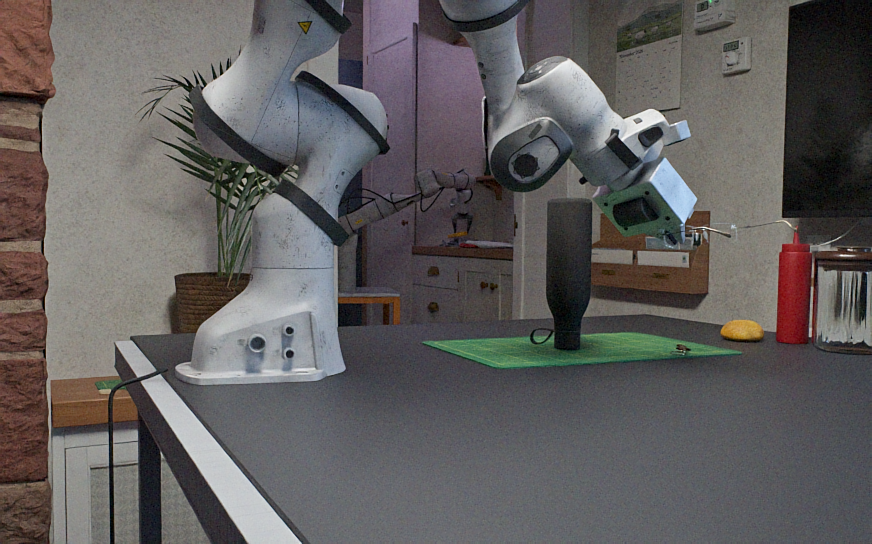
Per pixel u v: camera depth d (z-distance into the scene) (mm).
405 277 4474
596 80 2888
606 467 683
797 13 2028
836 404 951
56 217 2165
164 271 2301
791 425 843
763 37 2258
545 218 3050
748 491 623
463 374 1126
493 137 1133
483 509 575
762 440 779
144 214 2268
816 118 1986
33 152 1747
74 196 2183
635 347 1397
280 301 1077
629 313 2758
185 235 2323
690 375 1138
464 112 4486
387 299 3640
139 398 1088
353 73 5038
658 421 854
